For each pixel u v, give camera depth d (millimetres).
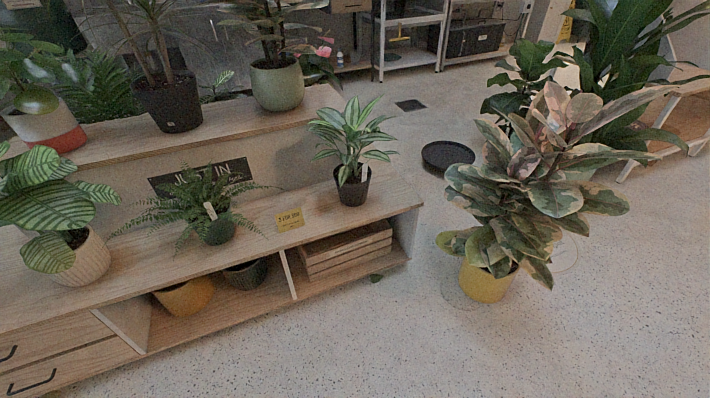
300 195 1295
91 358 1074
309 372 1183
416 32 4032
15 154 999
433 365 1190
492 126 1084
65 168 868
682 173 2081
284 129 1130
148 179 1059
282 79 1082
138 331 1158
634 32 1390
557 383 1131
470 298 1406
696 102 2519
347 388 1137
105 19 2380
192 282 1204
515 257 1040
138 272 1011
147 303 1289
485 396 1105
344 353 1234
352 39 3772
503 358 1203
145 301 1277
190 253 1067
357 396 1117
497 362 1192
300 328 1319
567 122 882
